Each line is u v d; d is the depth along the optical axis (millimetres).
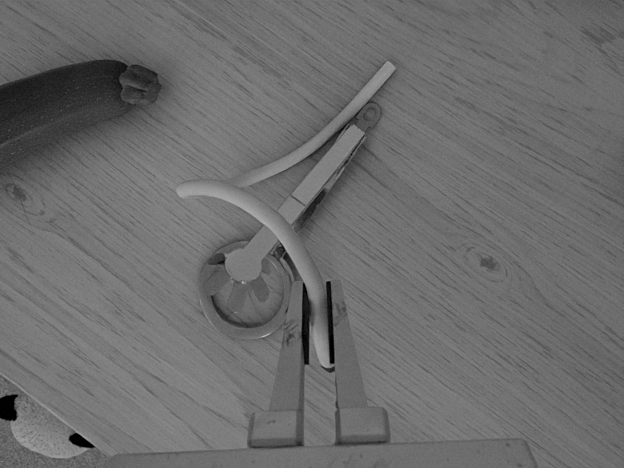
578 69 305
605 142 305
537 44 307
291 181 321
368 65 315
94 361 334
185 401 330
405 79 314
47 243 335
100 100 296
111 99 297
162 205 328
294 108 320
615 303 306
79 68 296
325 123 318
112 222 331
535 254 310
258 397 326
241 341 326
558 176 308
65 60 331
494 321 313
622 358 307
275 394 161
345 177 318
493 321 313
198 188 229
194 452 133
